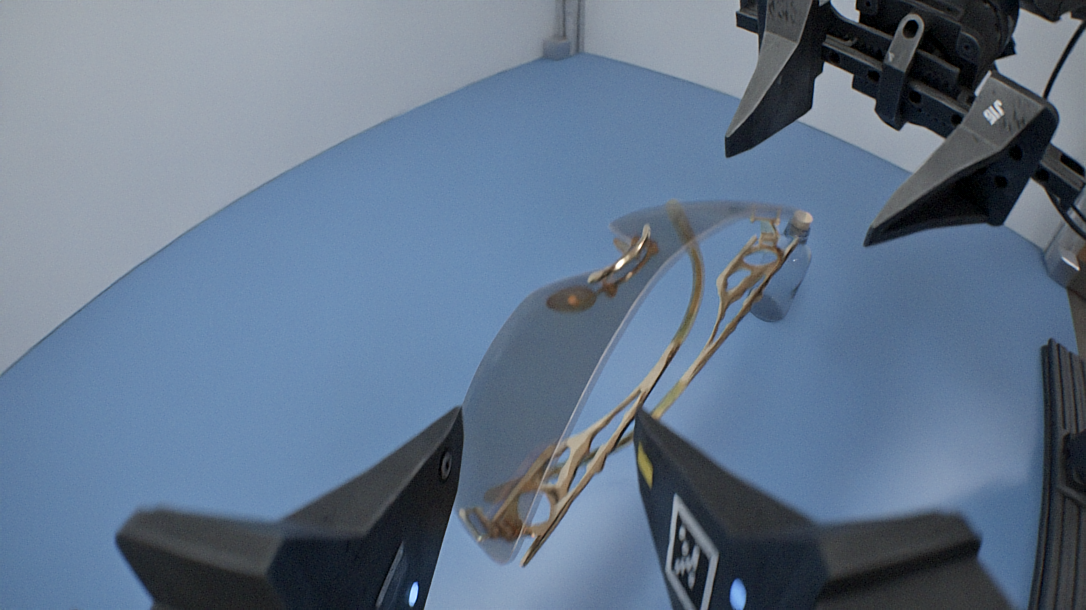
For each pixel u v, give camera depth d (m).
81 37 0.288
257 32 0.449
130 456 0.291
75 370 0.346
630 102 0.702
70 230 0.365
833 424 0.321
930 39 0.137
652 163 0.570
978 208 0.141
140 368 0.353
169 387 0.341
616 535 0.274
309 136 0.584
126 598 0.213
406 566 0.081
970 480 0.273
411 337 0.384
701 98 0.725
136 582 0.223
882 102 0.157
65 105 0.306
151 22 0.342
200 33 0.394
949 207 0.140
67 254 0.371
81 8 0.273
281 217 0.507
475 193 0.525
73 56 0.290
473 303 0.410
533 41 0.818
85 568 0.220
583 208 0.503
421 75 0.677
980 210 0.140
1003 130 0.105
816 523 0.066
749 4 0.193
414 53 0.645
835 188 0.548
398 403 0.341
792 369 0.358
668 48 0.764
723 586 0.068
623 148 0.596
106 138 0.362
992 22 0.133
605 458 0.119
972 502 0.260
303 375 0.356
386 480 0.083
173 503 0.270
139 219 0.437
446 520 0.105
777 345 0.375
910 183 0.119
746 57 0.681
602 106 0.689
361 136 0.639
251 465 0.299
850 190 0.547
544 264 0.443
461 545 0.270
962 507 0.259
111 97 0.346
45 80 0.277
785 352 0.370
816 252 0.458
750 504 0.075
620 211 0.500
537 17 0.792
